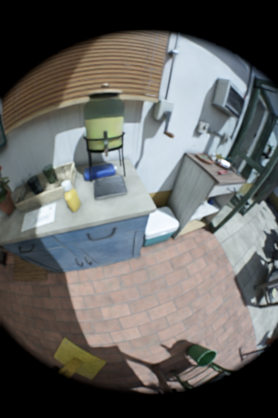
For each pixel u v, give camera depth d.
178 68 0.223
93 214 0.386
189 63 0.178
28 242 0.319
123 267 1.018
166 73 0.258
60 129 0.363
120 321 0.668
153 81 0.273
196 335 0.565
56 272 0.765
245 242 1.337
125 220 0.458
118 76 0.218
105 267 0.989
